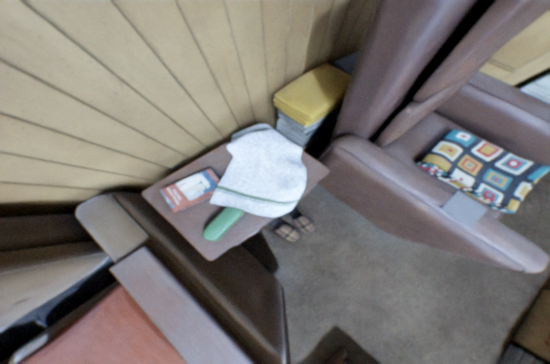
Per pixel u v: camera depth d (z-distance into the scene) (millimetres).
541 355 717
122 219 434
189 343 334
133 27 254
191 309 353
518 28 262
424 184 443
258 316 432
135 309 413
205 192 464
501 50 1067
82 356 366
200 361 325
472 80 597
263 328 409
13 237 323
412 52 262
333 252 914
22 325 559
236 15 327
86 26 224
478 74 594
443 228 459
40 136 295
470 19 246
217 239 419
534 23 919
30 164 323
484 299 858
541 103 554
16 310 359
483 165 588
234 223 443
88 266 417
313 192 1028
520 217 1010
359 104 401
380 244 935
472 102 630
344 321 809
